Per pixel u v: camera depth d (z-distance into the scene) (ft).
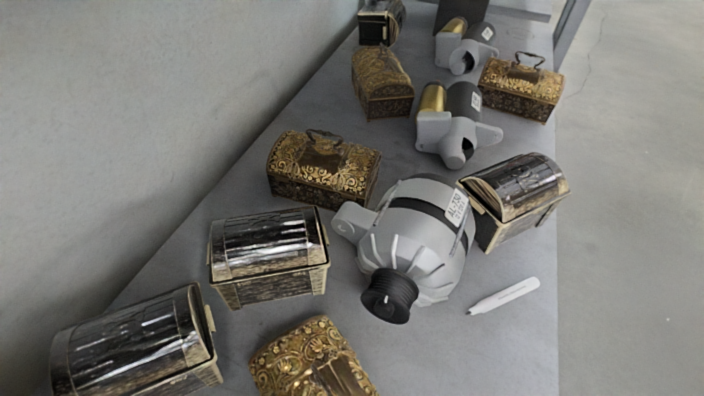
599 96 4.098
